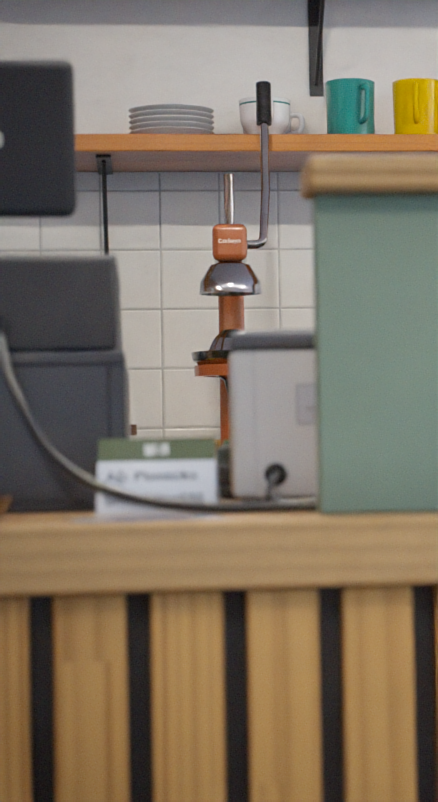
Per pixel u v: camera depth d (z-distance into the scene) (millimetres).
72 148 1489
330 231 1215
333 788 1210
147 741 1195
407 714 1200
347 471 1212
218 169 3428
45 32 3430
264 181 3099
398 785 1198
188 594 1184
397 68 3514
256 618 1189
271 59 3483
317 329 1213
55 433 1365
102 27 3444
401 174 1194
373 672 1198
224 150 3222
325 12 3500
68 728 1171
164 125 3273
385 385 1217
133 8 3453
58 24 3434
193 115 3291
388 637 1200
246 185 3461
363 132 3290
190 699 1182
